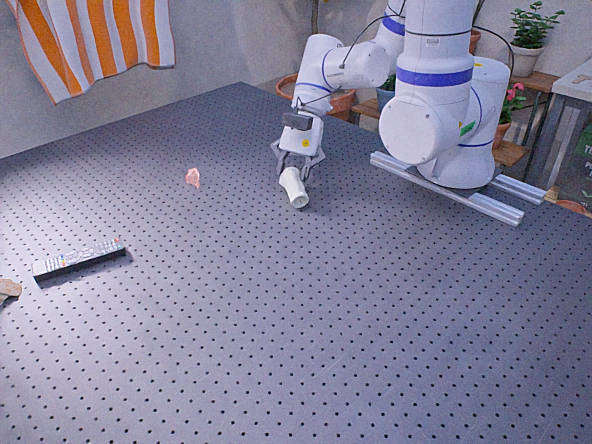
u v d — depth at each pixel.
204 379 0.774
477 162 1.157
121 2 1.668
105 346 0.831
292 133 1.215
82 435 0.694
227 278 0.973
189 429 0.702
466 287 0.945
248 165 1.360
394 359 0.812
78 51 1.567
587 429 0.694
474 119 1.026
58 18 1.477
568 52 2.056
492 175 1.204
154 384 0.767
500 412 0.720
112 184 1.281
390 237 1.080
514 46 2.039
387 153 1.414
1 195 1.241
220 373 0.784
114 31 1.702
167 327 0.866
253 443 0.684
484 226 1.112
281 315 0.889
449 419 0.712
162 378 0.776
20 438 0.695
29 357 0.811
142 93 2.367
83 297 0.930
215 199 1.216
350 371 0.785
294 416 0.719
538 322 0.867
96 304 0.914
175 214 1.162
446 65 0.910
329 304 0.911
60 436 0.693
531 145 2.354
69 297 0.930
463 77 0.930
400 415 0.718
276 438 0.690
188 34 2.413
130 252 1.043
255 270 0.992
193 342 0.837
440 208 1.174
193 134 1.532
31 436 0.692
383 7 2.619
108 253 1.011
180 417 0.719
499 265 0.998
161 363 0.801
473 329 0.856
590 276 0.967
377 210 1.169
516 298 0.918
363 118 3.071
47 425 0.707
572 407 0.724
